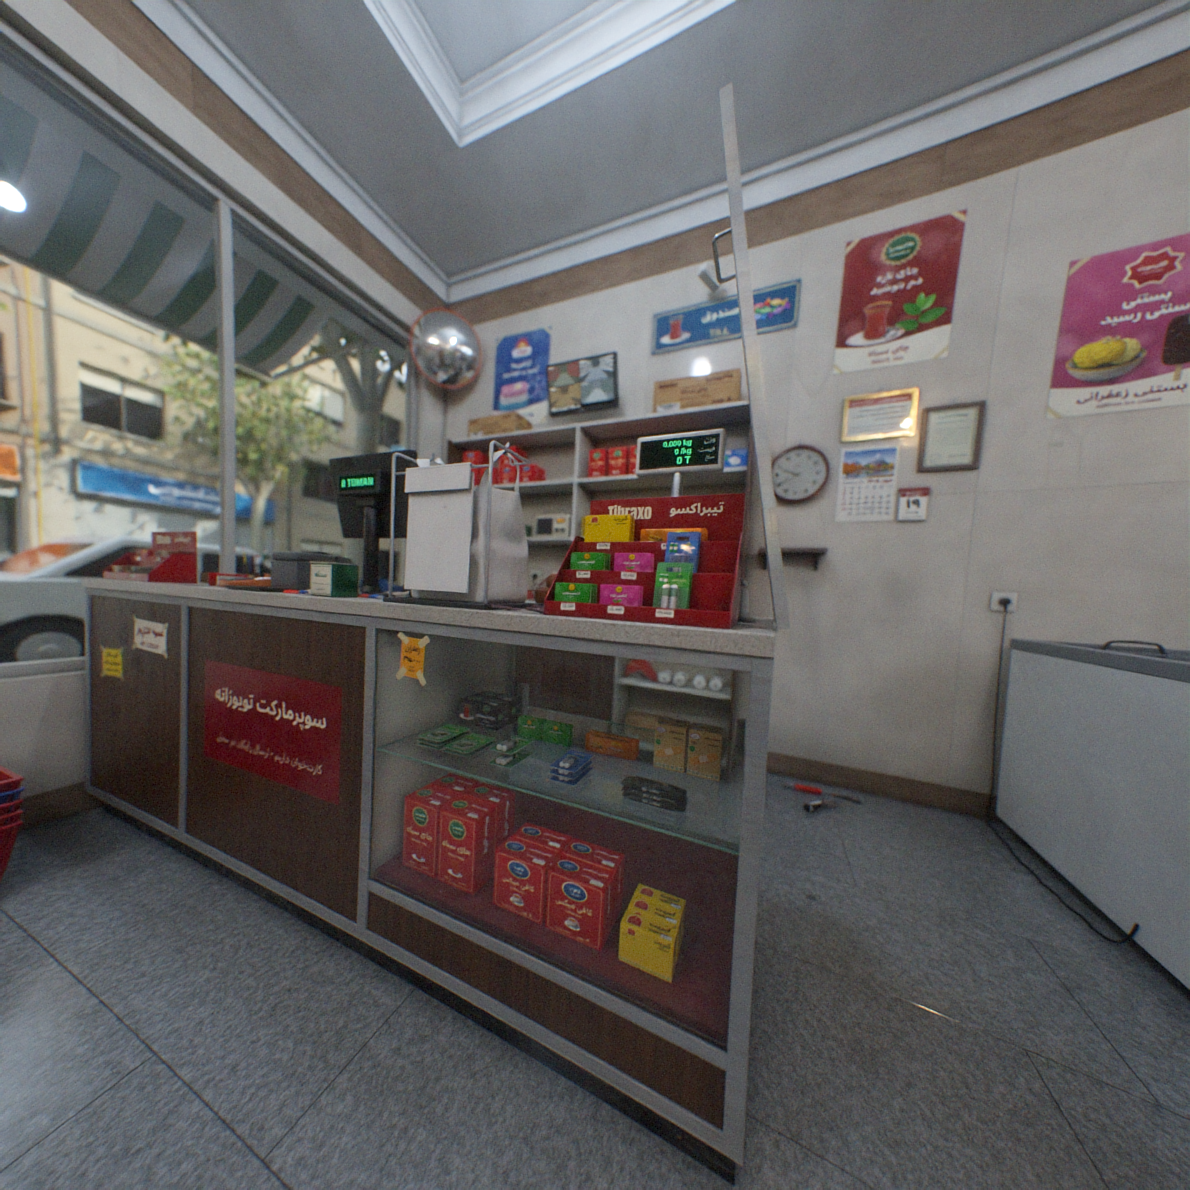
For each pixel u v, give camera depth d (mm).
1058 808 1474
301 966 1020
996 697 1869
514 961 807
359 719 982
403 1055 842
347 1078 803
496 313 2950
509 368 2915
